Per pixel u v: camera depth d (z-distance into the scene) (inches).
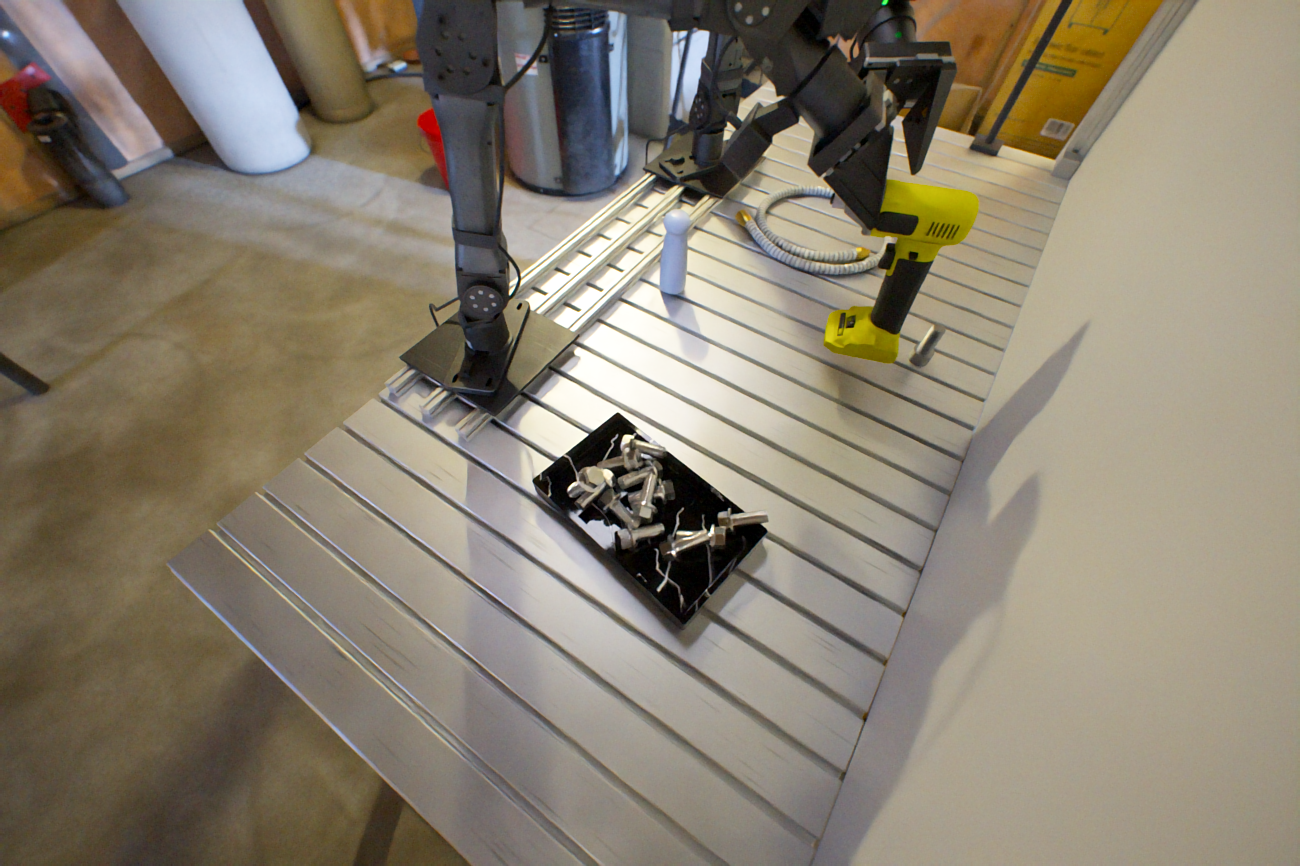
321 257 84.40
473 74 17.16
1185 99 24.35
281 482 25.64
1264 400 9.63
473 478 25.93
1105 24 88.52
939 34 109.51
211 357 71.85
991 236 37.99
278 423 65.75
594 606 22.92
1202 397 11.38
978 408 28.93
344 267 83.08
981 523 19.81
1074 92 96.46
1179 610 8.88
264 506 24.89
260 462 62.49
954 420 28.64
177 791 44.12
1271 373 9.82
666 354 31.26
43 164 88.10
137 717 47.18
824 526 24.75
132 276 81.09
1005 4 101.51
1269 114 15.56
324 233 88.00
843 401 29.10
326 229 88.63
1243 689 7.15
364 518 24.62
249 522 24.42
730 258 36.09
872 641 21.81
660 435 27.57
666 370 30.17
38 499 59.29
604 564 23.52
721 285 34.52
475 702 20.29
